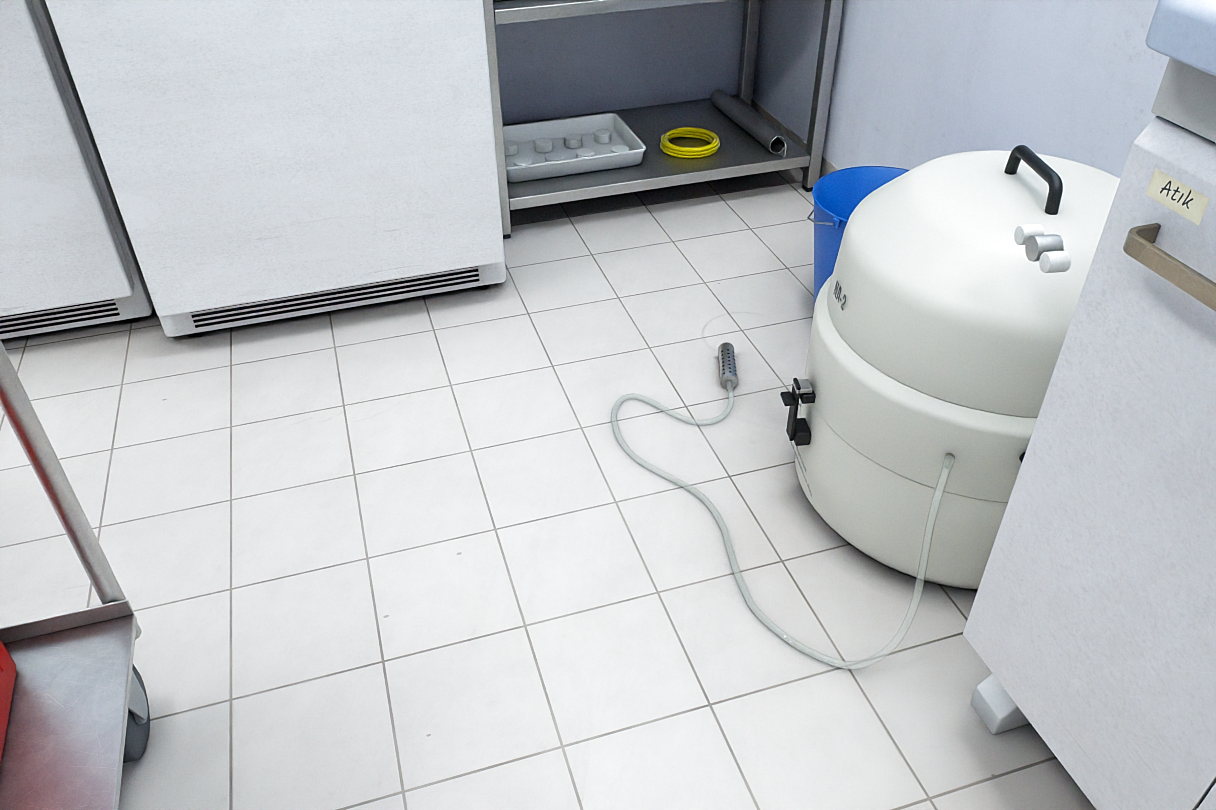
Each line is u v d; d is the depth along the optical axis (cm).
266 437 167.8
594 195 225.4
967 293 114.1
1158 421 77.6
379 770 116.7
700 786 114.5
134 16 149.9
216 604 137.8
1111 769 91.3
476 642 131.9
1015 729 120.1
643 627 133.6
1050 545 93.6
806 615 134.9
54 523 151.4
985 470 121.5
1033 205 120.4
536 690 125.5
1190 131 71.2
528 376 181.3
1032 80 166.2
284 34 157.9
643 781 115.1
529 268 214.0
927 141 198.6
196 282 178.6
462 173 181.7
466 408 173.7
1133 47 144.6
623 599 137.6
